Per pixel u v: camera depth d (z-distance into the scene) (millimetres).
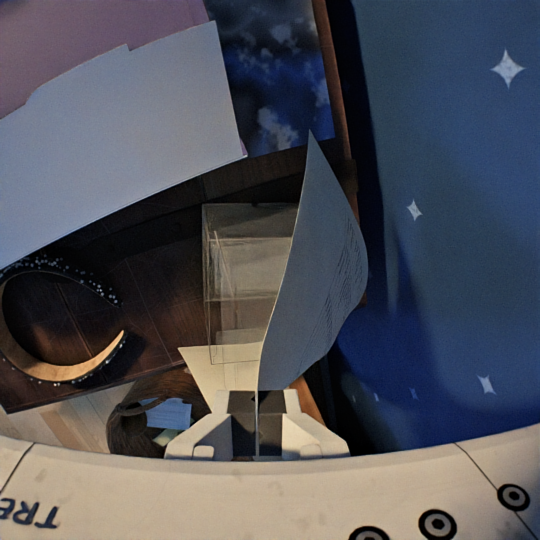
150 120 180
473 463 70
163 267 343
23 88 240
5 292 308
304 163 335
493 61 186
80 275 305
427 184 315
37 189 183
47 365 346
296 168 335
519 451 70
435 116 270
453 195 281
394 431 585
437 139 278
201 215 329
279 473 72
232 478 70
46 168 174
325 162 272
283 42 284
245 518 60
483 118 216
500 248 239
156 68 154
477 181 245
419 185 330
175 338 376
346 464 75
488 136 218
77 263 316
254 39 278
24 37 223
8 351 310
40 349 342
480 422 313
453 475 67
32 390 358
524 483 60
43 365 342
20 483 59
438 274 340
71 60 244
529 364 230
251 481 69
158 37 255
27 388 355
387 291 480
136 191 224
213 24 146
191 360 325
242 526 58
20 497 56
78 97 148
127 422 874
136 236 321
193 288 359
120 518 56
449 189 284
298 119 316
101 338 355
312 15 279
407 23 255
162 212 322
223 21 266
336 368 927
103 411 985
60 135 161
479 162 236
